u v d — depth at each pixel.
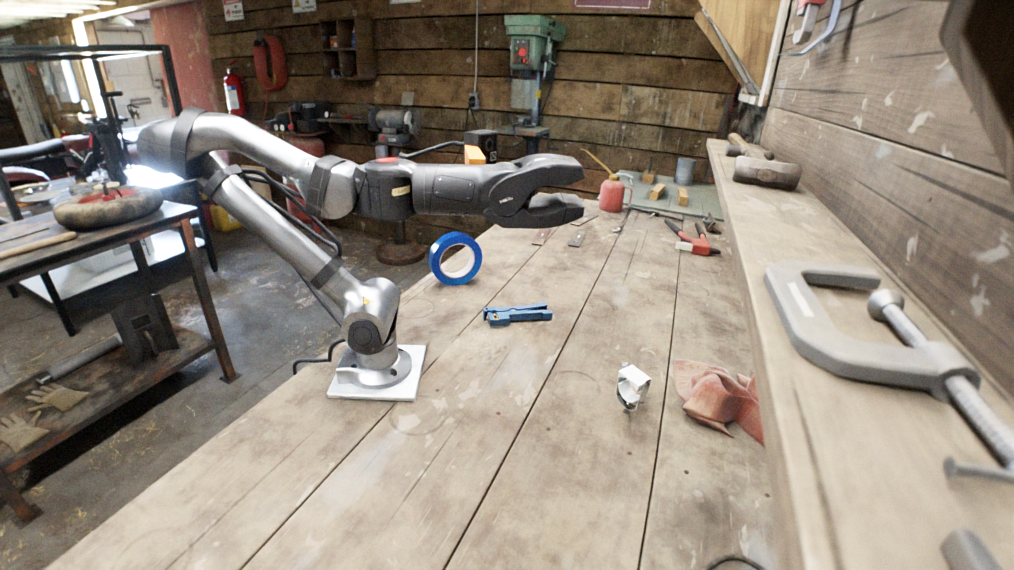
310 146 3.236
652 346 0.777
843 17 0.615
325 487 0.492
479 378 0.687
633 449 0.560
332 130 3.362
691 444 0.567
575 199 0.565
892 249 0.379
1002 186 0.248
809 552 0.137
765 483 0.506
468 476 0.517
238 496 0.471
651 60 2.346
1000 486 0.157
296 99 3.479
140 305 1.652
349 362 0.653
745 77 1.702
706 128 2.377
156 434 1.641
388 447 0.553
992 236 0.251
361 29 2.825
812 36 0.782
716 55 2.202
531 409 0.637
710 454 0.550
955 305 0.276
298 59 3.302
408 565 0.414
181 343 1.838
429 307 0.881
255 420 0.581
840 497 0.157
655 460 0.558
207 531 0.428
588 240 1.250
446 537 0.444
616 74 2.455
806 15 0.665
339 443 0.555
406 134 2.924
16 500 1.210
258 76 3.371
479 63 2.754
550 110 2.702
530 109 2.480
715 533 0.447
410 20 2.810
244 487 0.483
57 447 1.530
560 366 0.720
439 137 3.103
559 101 2.655
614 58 2.421
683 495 0.494
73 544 1.198
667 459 0.544
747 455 0.547
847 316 0.291
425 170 0.525
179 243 2.896
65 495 1.348
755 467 0.529
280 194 4.015
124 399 1.516
